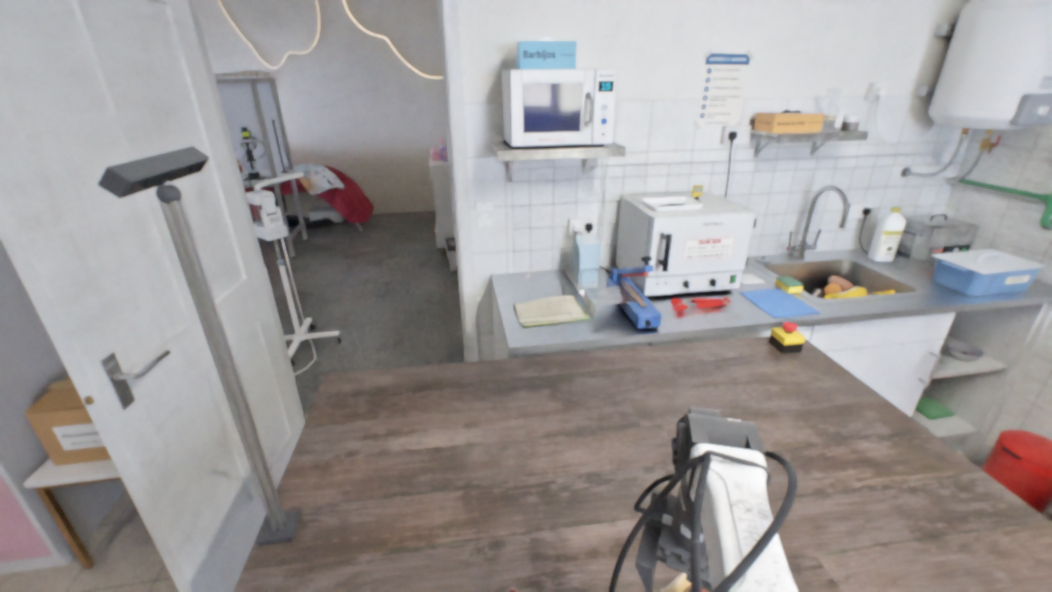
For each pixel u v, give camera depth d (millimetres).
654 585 784
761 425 1139
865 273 2107
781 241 2219
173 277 1382
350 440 1102
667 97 1861
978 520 893
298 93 5596
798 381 1300
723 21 1778
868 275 2092
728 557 342
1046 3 1588
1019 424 2055
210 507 1534
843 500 937
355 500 946
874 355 1835
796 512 913
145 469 1247
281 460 1994
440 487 975
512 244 2010
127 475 1214
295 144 5819
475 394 1258
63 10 1068
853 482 978
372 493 962
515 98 1528
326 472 1014
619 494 955
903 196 2227
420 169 6189
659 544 557
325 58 5493
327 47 5451
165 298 1360
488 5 1629
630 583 788
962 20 1795
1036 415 1991
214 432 1567
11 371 1622
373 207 6143
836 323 1681
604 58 1763
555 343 1519
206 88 1561
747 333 1684
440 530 882
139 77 1288
